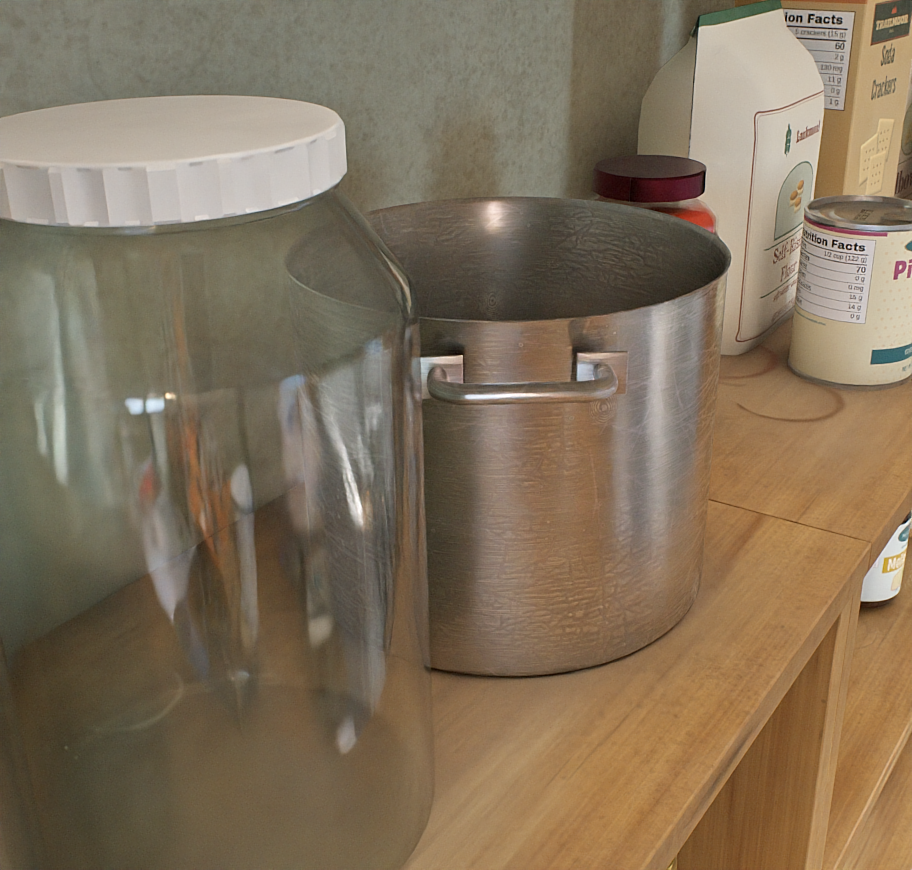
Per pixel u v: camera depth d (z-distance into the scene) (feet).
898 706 3.149
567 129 2.891
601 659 1.734
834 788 2.869
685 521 1.749
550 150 2.845
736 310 2.841
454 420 1.555
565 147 2.902
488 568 1.640
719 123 2.678
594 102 2.974
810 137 2.869
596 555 1.652
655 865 1.426
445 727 1.631
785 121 2.708
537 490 1.588
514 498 1.592
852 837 2.732
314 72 2.097
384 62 2.253
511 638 1.687
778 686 1.734
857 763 2.949
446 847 1.426
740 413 2.576
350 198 2.258
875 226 2.521
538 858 1.407
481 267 2.128
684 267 1.927
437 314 2.146
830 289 2.620
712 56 2.647
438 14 2.360
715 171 2.723
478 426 1.551
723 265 1.750
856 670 3.296
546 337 1.497
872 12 3.014
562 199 2.063
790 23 3.116
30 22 1.608
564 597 1.666
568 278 2.111
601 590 1.681
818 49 3.090
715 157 2.710
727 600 1.905
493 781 1.530
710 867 2.459
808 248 2.652
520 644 1.691
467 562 1.642
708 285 1.602
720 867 2.443
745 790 2.334
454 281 2.130
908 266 2.566
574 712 1.655
